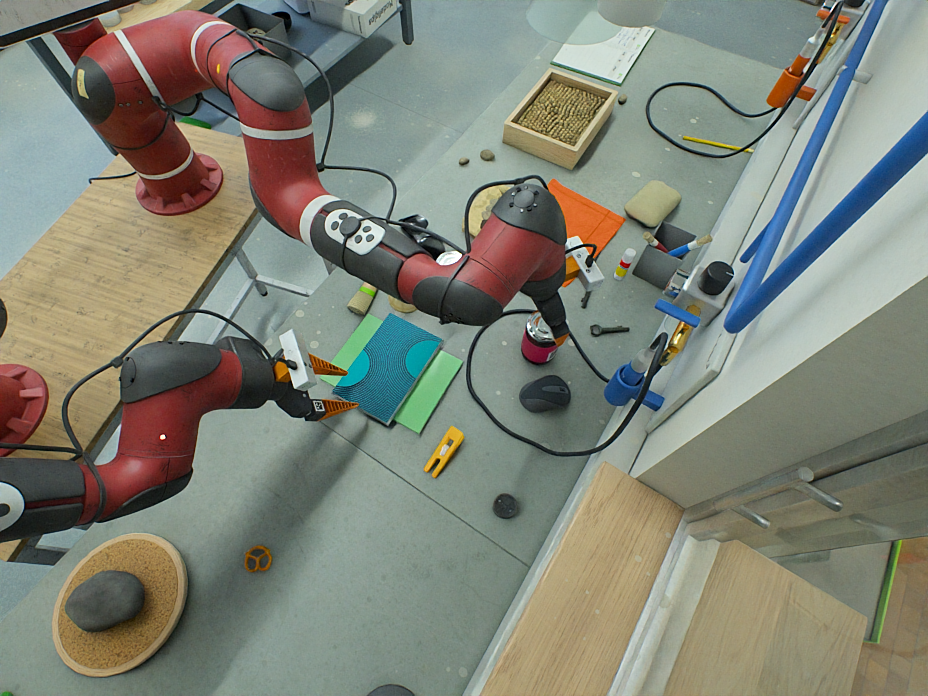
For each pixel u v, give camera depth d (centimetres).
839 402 37.9
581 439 90.7
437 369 96.7
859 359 33.9
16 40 83.6
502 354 99.1
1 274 216.2
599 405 93.8
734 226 99.9
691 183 120.6
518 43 292.0
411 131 256.9
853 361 34.3
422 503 85.7
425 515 84.7
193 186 117.7
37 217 231.6
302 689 73.3
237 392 66.4
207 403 63.4
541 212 58.6
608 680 59.7
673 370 85.1
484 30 298.5
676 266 99.1
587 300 104.2
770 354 44.9
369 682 73.6
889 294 30.0
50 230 116.0
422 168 244.1
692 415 59.9
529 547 82.2
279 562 81.5
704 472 58.6
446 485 87.1
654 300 104.8
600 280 73.5
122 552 79.6
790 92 112.7
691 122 131.0
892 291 29.9
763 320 53.4
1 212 233.4
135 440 57.7
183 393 60.0
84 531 165.6
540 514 84.6
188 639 76.5
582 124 125.9
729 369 55.5
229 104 234.0
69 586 77.3
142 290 107.7
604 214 115.5
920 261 28.7
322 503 85.9
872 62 75.2
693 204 117.4
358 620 77.4
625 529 67.7
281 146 71.3
